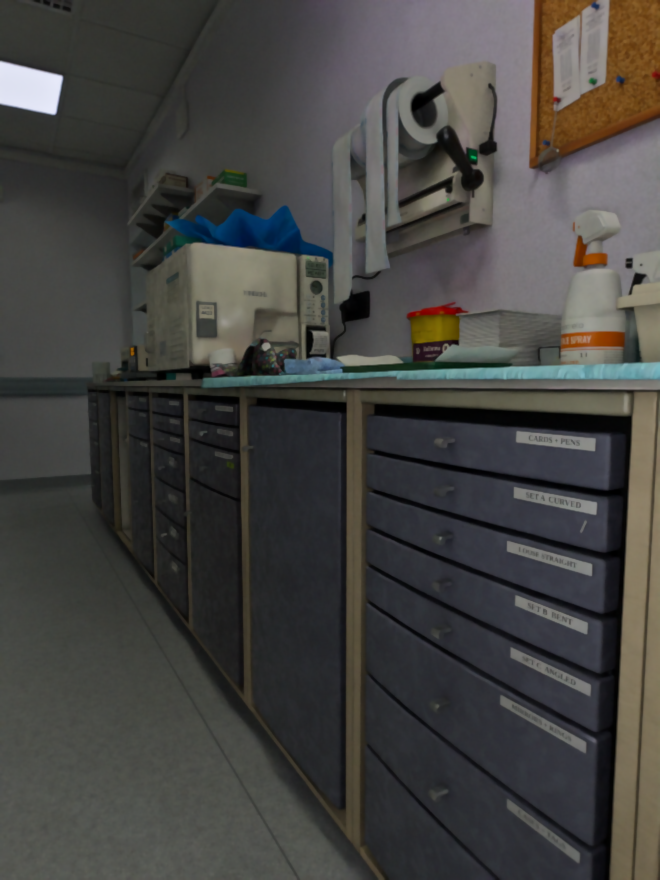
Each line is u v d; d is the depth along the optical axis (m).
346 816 1.025
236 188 2.422
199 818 1.175
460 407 0.714
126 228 4.996
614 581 0.561
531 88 1.210
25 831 1.141
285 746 1.219
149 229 3.943
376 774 0.920
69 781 1.285
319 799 1.117
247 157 2.615
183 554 1.904
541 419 0.644
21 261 4.630
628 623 0.535
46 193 4.677
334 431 0.989
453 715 0.740
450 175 1.314
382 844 0.912
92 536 3.362
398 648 0.844
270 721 1.290
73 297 4.837
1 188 4.498
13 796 1.238
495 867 0.689
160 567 2.189
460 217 1.368
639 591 0.524
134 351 2.671
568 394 0.574
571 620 0.582
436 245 1.521
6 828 1.149
